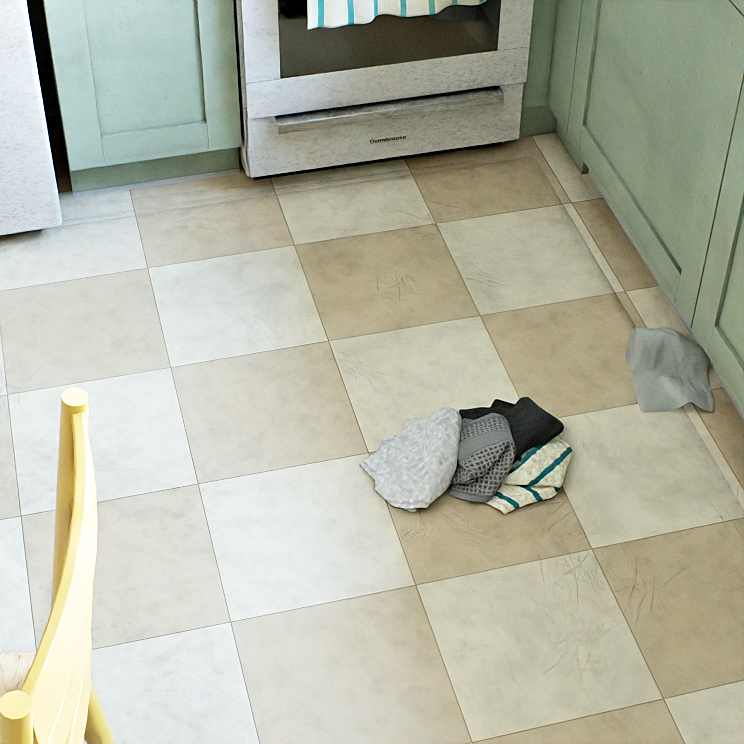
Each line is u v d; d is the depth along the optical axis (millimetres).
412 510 2403
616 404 2604
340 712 2125
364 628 2238
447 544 2362
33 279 2851
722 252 2405
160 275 2863
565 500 2434
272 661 2191
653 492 2449
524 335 2739
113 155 2931
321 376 2653
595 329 2753
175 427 2554
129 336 2730
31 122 2728
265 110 2903
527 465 2416
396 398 2612
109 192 3064
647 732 2103
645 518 2406
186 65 2843
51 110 3295
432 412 2586
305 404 2599
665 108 2548
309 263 2893
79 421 1340
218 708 2129
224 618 2250
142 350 2701
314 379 2647
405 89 2955
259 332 2740
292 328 2749
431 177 3111
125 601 2272
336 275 2866
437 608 2267
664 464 2496
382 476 2430
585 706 2135
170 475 2470
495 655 2202
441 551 2352
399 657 2198
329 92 2913
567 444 2491
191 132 2941
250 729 2103
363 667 2184
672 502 2432
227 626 2238
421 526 2390
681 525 2395
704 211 2446
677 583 2306
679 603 2276
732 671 2182
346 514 2408
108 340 2721
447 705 2136
